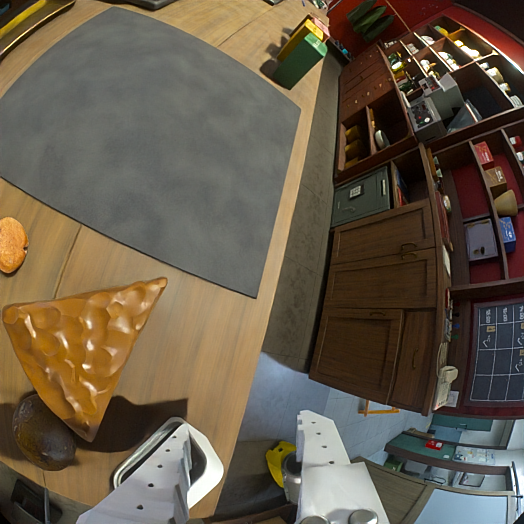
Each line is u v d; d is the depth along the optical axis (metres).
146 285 0.093
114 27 0.135
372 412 1.559
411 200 1.392
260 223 0.215
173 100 0.178
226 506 0.826
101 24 0.123
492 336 0.605
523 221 0.559
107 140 0.139
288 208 0.244
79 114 0.122
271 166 0.236
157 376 0.142
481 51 0.679
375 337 0.993
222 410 0.165
